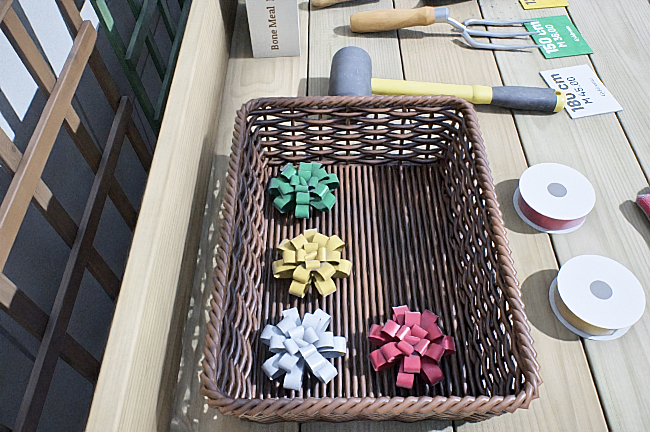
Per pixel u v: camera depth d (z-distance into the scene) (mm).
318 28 868
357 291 574
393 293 570
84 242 802
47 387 690
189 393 519
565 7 899
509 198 656
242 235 552
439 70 802
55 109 746
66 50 986
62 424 953
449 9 895
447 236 615
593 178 674
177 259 529
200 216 626
